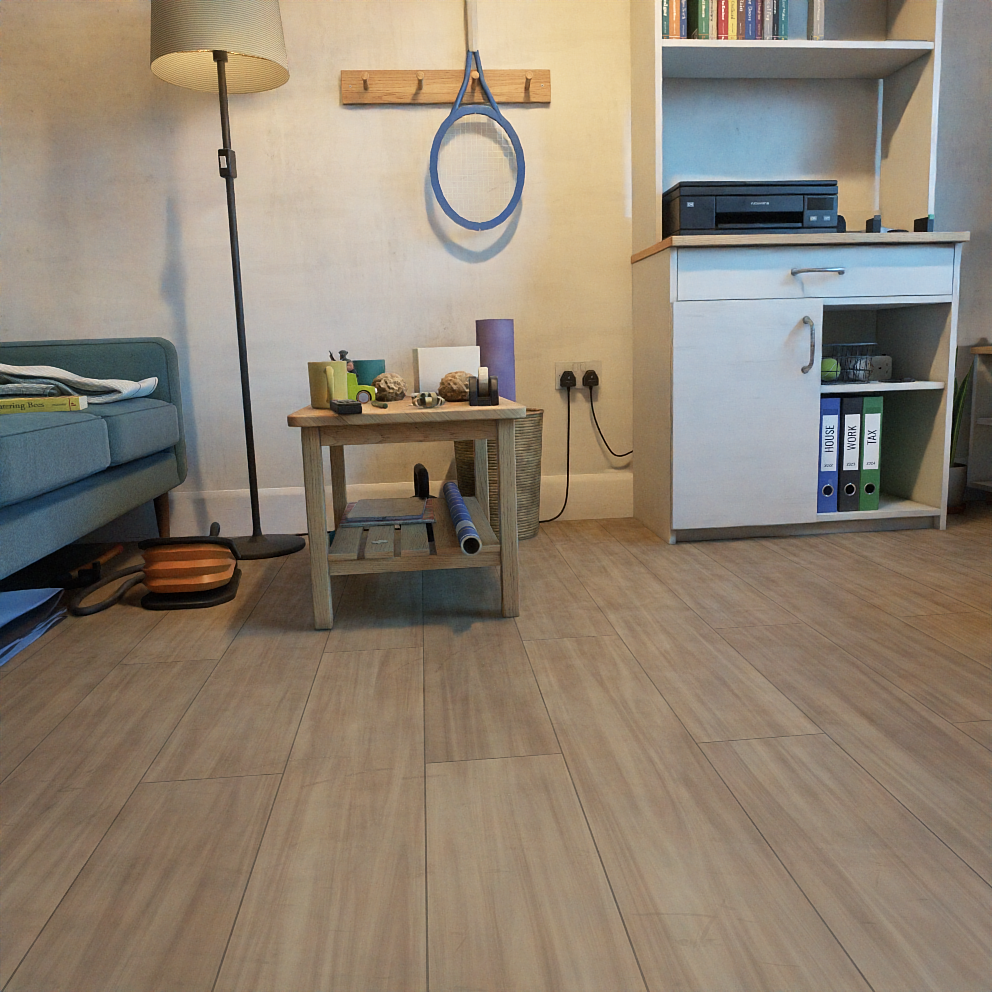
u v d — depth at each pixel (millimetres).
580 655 1444
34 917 792
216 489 2523
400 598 1822
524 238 2487
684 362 2152
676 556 2116
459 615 1690
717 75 2411
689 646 1471
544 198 2473
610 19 2409
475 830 920
